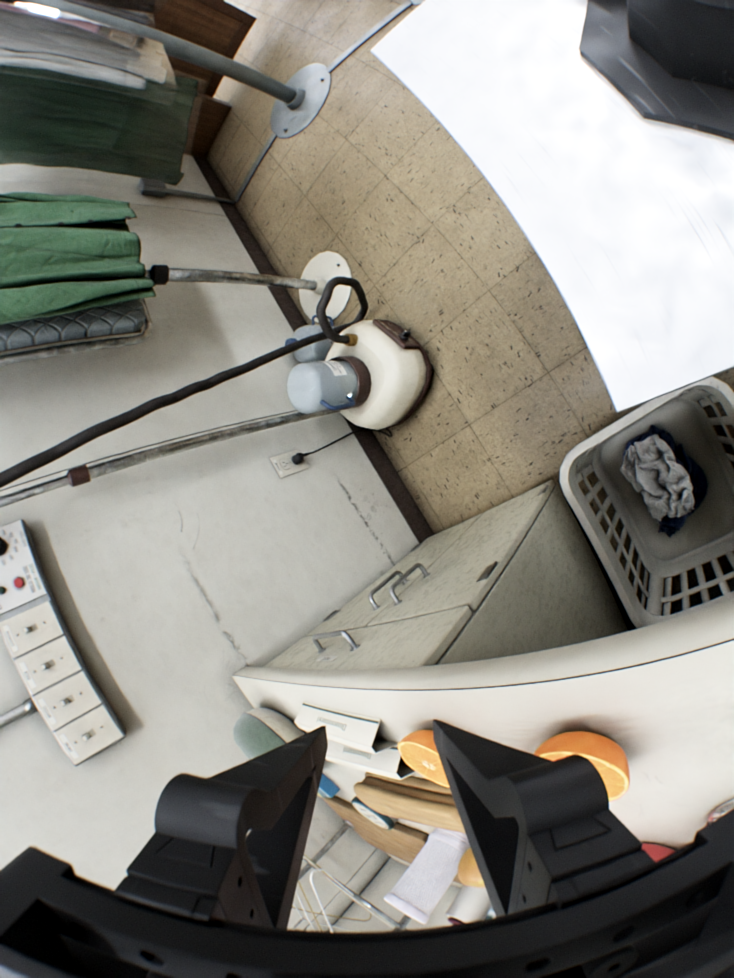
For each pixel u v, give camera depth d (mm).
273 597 820
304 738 99
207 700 599
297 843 65
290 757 83
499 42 165
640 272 193
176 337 943
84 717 395
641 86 126
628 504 880
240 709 633
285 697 480
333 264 1216
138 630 577
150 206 1072
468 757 79
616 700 167
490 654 442
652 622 699
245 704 645
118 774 403
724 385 484
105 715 422
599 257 206
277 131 1160
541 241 226
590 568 835
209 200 1356
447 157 856
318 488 1071
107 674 492
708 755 131
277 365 1185
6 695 336
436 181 907
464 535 914
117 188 978
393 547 1164
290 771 74
